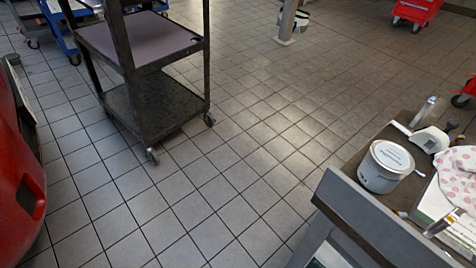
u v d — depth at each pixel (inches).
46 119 75.11
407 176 26.03
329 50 119.21
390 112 88.51
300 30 128.56
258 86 94.03
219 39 119.28
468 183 24.93
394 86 100.77
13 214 33.12
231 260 50.74
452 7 168.35
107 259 49.40
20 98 47.33
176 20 131.74
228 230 55.06
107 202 57.73
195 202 59.26
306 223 57.32
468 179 26.21
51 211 55.41
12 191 32.76
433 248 16.82
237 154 70.42
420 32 142.63
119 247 51.04
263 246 53.10
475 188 24.84
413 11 134.93
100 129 73.59
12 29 112.50
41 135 70.52
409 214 22.85
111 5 38.98
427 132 27.70
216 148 71.39
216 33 123.67
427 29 146.41
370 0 179.37
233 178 64.69
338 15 153.58
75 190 59.32
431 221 22.46
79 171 63.12
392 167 22.01
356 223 21.13
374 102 92.09
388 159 22.64
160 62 51.87
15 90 48.86
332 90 95.63
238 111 83.23
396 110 89.57
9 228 33.12
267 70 102.48
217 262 50.30
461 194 23.77
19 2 133.66
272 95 90.68
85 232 52.69
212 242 53.01
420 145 28.81
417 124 31.27
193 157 68.60
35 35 98.29
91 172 63.07
